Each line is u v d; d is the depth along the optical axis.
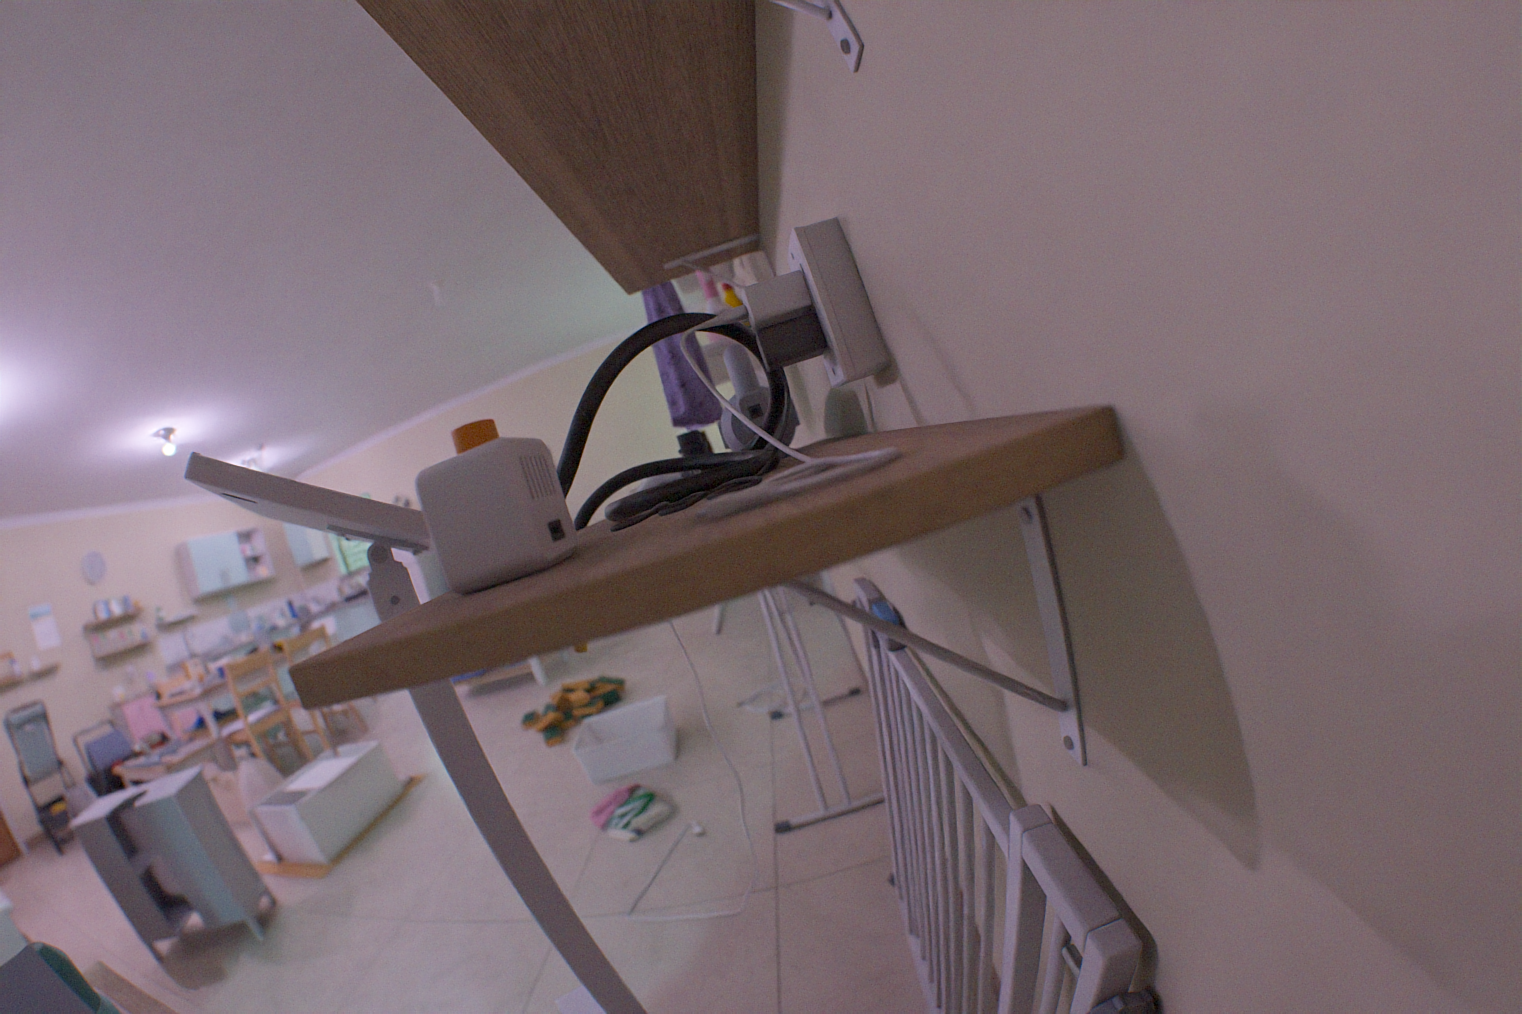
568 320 4.552
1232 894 0.107
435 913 1.224
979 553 0.317
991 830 0.330
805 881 1.129
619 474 0.546
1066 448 0.146
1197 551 0.121
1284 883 0.083
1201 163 0.079
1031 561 0.235
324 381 3.495
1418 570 0.051
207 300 1.834
